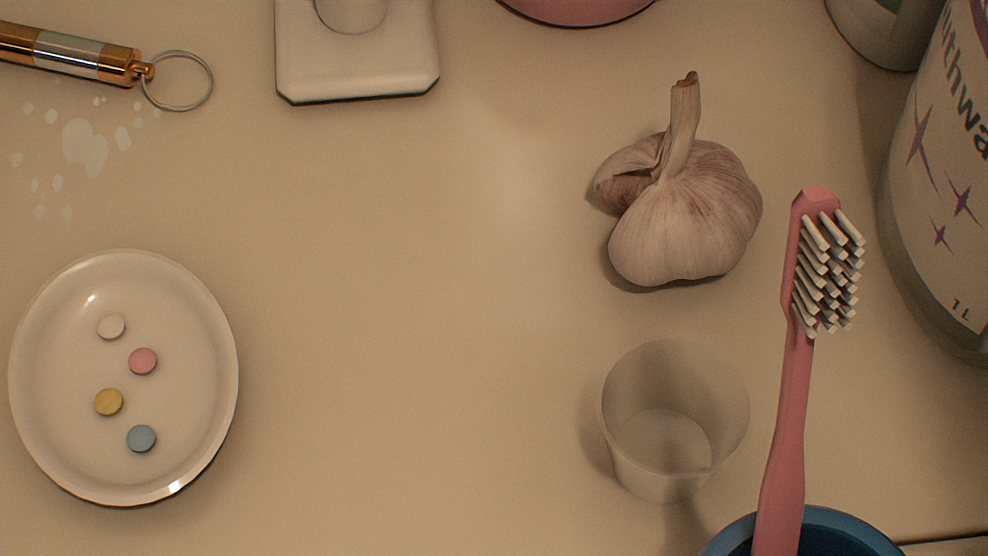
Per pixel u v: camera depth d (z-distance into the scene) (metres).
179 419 0.457
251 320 0.481
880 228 0.498
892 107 0.525
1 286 0.488
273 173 0.511
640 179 0.474
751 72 0.533
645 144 0.477
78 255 0.494
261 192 0.507
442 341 0.477
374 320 0.481
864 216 0.501
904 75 0.532
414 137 0.518
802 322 0.296
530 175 0.510
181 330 0.473
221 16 0.548
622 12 0.535
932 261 0.452
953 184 0.423
